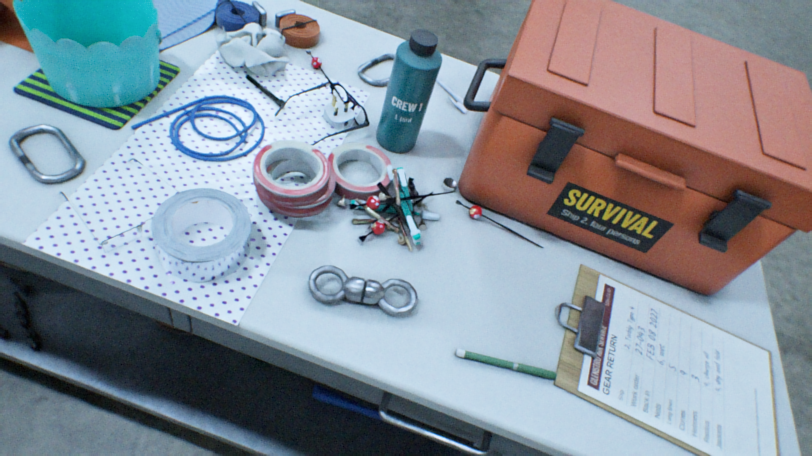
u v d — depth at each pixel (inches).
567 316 31.93
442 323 29.79
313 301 28.91
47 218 28.59
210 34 41.19
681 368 31.13
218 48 38.76
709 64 33.84
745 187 28.71
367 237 32.37
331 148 36.35
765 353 33.18
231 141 34.78
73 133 32.46
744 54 35.77
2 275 53.65
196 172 32.60
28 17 32.44
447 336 29.35
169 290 27.50
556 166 30.63
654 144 28.62
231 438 48.85
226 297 27.94
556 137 29.29
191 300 27.42
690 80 31.73
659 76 31.25
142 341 52.54
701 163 28.53
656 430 28.42
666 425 28.65
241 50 38.01
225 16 41.27
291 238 31.14
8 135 31.36
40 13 33.38
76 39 36.25
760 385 31.60
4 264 53.66
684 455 28.03
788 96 33.41
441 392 27.28
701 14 152.68
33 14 32.87
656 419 28.74
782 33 156.36
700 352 32.15
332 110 37.57
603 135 29.21
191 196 29.05
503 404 27.60
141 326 53.43
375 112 39.70
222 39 37.84
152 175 31.75
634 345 31.42
